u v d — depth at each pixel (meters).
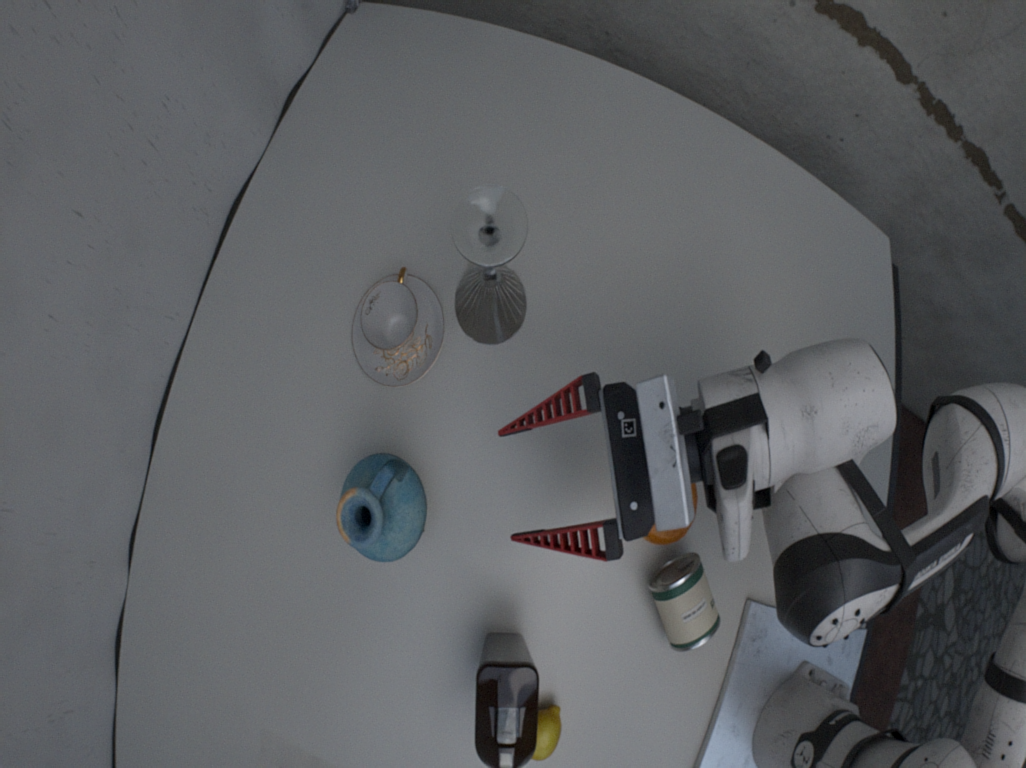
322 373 0.558
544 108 0.642
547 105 0.644
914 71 0.429
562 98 0.647
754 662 0.467
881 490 0.523
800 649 0.467
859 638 0.462
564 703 0.478
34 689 0.260
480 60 0.664
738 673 0.465
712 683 0.477
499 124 0.635
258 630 0.489
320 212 0.605
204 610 0.490
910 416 1.361
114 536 0.465
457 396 0.553
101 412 0.419
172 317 0.529
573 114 0.641
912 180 0.614
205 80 0.444
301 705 0.470
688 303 0.580
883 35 0.429
